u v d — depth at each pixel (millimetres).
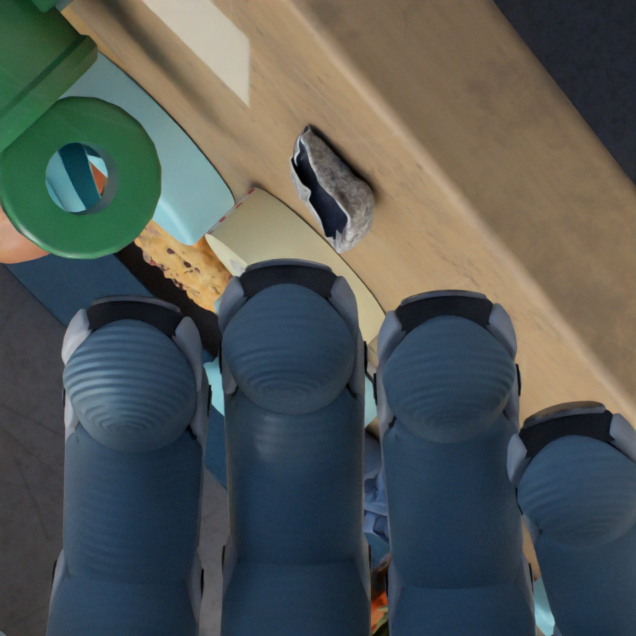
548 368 291
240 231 382
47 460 856
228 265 413
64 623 157
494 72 250
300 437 153
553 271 259
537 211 257
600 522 125
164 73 374
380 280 360
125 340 134
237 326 136
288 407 146
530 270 258
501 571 157
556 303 261
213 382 533
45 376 848
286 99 289
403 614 158
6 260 557
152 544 156
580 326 263
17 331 839
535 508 126
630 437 126
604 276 263
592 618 144
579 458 123
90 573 158
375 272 357
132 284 814
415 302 132
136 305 136
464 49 248
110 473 152
